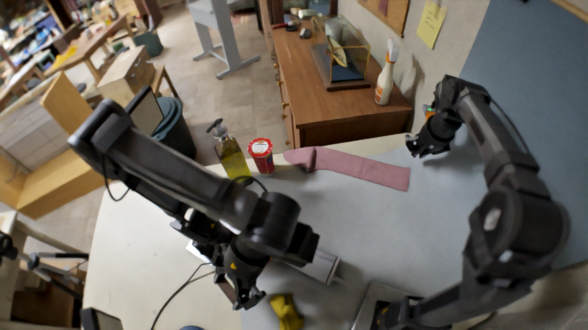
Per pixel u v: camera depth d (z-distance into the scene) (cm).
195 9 207.5
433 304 24.0
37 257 53.1
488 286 15.1
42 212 146.2
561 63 21.0
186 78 245.3
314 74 90.6
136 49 163.1
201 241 43.6
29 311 80.7
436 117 41.6
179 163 26.2
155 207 65.8
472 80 43.7
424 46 61.9
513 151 18.3
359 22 104.0
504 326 31.2
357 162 69.7
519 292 14.1
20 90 237.1
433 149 47.4
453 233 50.6
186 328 43.9
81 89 187.9
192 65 262.7
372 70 90.7
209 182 26.8
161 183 23.4
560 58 20.9
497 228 15.0
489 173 20.3
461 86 31.6
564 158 23.7
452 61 51.7
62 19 327.8
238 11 374.9
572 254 21.5
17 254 45.1
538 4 21.2
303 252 32.6
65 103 117.3
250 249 34.1
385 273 50.3
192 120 199.7
